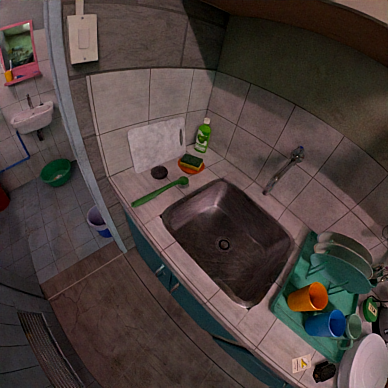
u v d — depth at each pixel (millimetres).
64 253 1055
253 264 654
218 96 684
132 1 249
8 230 996
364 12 88
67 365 480
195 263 467
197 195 654
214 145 853
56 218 1227
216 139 823
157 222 536
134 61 394
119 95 436
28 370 243
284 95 487
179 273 439
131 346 763
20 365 229
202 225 745
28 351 323
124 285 1026
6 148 1008
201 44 486
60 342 577
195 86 615
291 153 561
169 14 334
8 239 948
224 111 704
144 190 615
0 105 757
